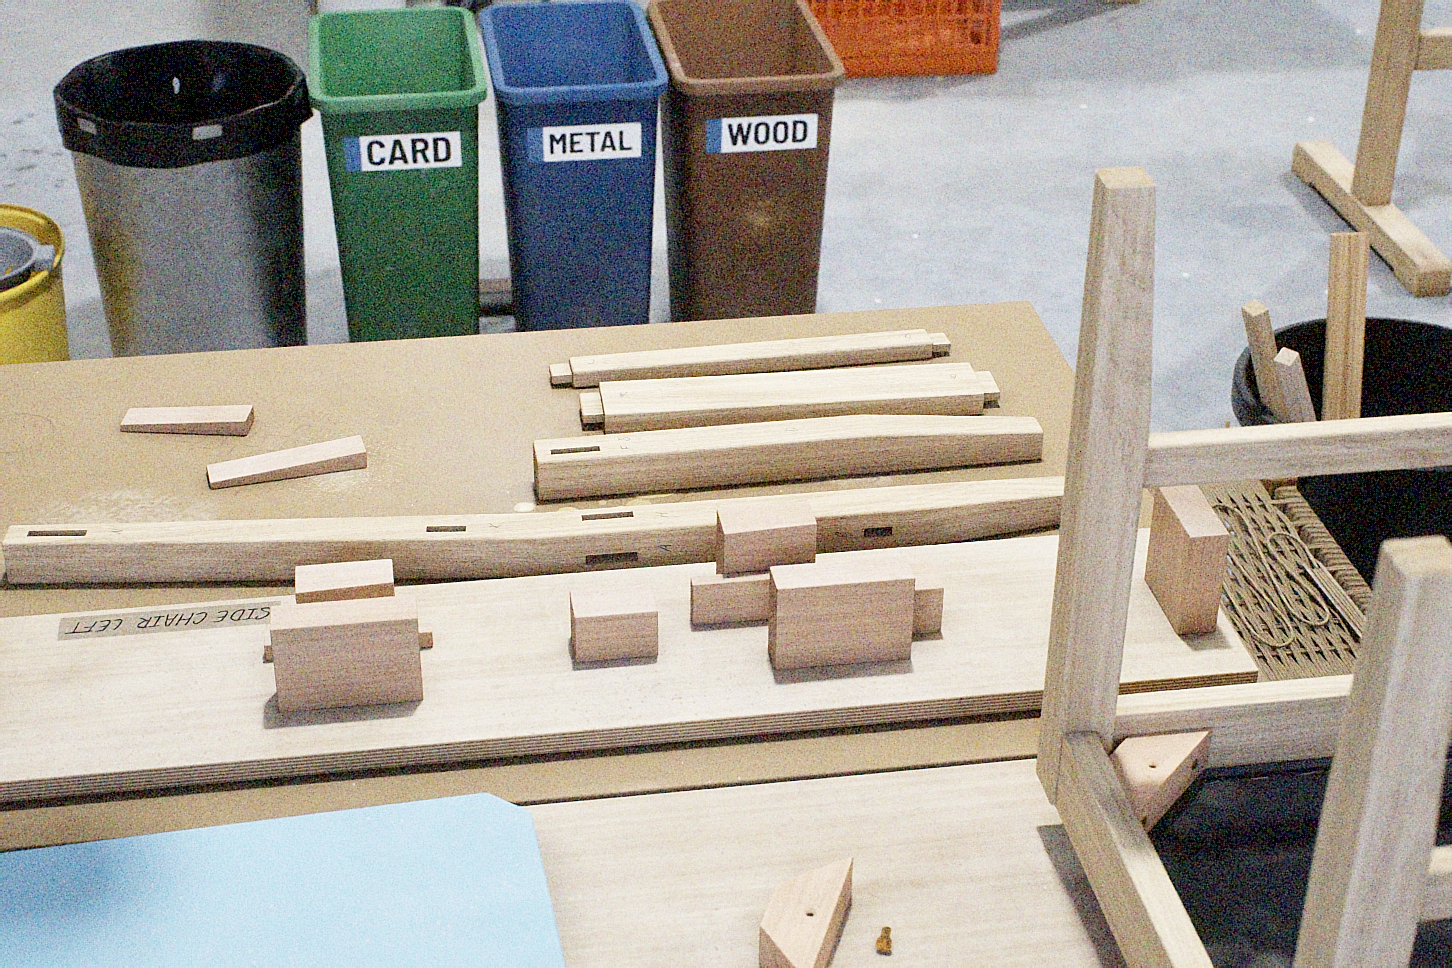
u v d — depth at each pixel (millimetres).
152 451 1930
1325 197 4407
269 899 1394
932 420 1922
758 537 1662
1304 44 5199
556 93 3342
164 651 1640
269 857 1428
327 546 1744
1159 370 3805
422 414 1992
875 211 4359
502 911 1387
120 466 1908
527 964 1347
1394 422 1384
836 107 4826
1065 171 4539
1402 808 986
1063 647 1416
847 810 1525
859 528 1790
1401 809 986
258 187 3411
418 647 1568
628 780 1550
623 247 3511
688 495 1878
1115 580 1388
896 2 5260
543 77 3725
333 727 1563
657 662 1635
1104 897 1379
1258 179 4515
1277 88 4953
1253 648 2345
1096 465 1343
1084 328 1326
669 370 2044
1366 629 966
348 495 1871
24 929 1368
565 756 1573
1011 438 1918
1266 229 4306
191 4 5351
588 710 1584
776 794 1539
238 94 3618
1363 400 3132
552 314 3554
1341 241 3032
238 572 1752
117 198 3377
